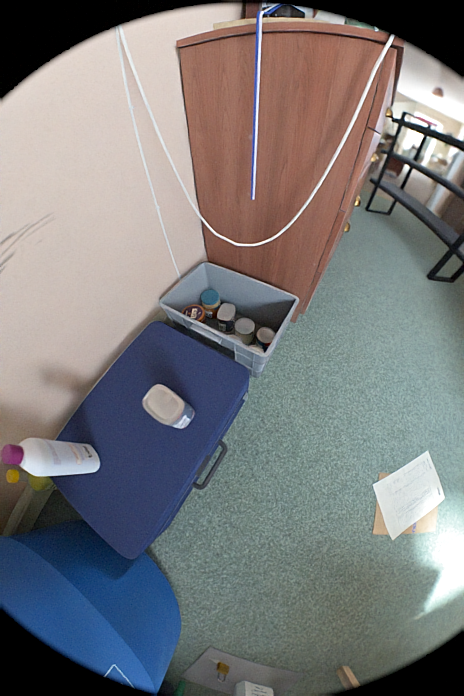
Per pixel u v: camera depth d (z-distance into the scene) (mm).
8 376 287
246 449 580
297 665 216
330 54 125
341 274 983
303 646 262
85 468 316
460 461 521
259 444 587
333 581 380
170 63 192
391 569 375
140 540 296
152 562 381
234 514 489
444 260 871
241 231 574
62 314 366
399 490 498
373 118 198
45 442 255
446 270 1115
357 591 353
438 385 679
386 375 702
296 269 591
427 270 1080
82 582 195
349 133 242
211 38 134
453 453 540
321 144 285
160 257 562
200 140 372
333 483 528
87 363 489
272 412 636
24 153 140
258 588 381
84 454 330
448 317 874
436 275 1064
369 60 108
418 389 672
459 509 433
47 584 140
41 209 225
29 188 185
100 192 305
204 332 544
